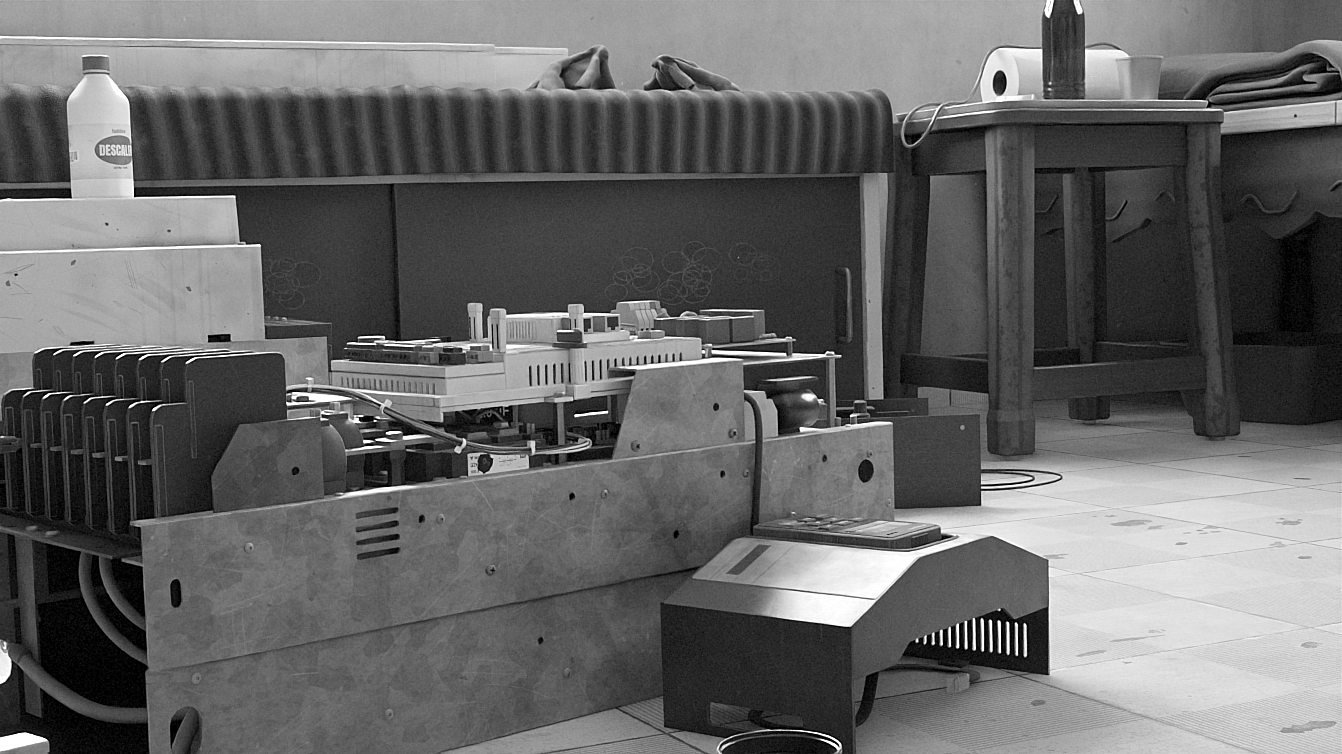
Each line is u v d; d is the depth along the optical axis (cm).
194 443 115.0
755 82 337.0
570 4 319.7
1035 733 126.3
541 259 269.2
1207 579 178.5
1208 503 226.3
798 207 288.2
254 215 252.1
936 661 148.1
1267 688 136.5
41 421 125.3
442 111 257.6
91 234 214.1
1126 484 244.8
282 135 247.6
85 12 283.7
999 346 273.0
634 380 136.2
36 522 129.1
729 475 142.7
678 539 139.3
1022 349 272.5
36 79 242.9
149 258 205.9
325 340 214.9
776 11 338.1
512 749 126.2
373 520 120.9
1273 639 152.3
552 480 130.9
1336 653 146.8
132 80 247.9
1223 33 386.3
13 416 130.4
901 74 351.0
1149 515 218.4
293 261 254.9
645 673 138.1
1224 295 287.8
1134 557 191.4
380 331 261.0
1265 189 293.2
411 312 260.8
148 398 119.9
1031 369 273.2
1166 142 284.4
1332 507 220.3
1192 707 131.8
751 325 156.4
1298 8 393.6
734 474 143.1
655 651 138.7
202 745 113.6
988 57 296.6
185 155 242.2
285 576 116.6
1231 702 132.9
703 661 128.0
